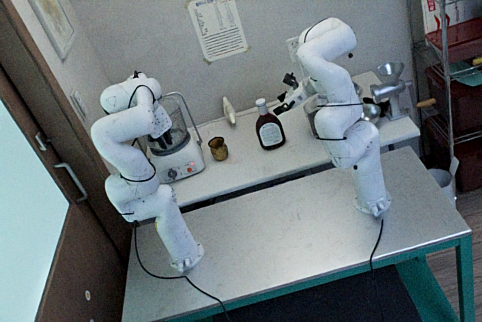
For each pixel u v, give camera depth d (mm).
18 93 1676
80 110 1854
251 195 1875
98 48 2261
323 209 1699
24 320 1352
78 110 1848
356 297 1977
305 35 1527
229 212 1833
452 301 2117
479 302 2077
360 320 1889
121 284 2043
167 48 2295
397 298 1919
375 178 1549
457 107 2208
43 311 1426
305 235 1625
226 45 2315
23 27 1579
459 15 2236
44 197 1667
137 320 1543
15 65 1602
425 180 1668
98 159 1872
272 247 1625
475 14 2361
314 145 2081
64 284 1590
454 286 2171
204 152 2290
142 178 1418
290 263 1548
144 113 1340
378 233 1541
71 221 1773
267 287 1498
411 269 2128
